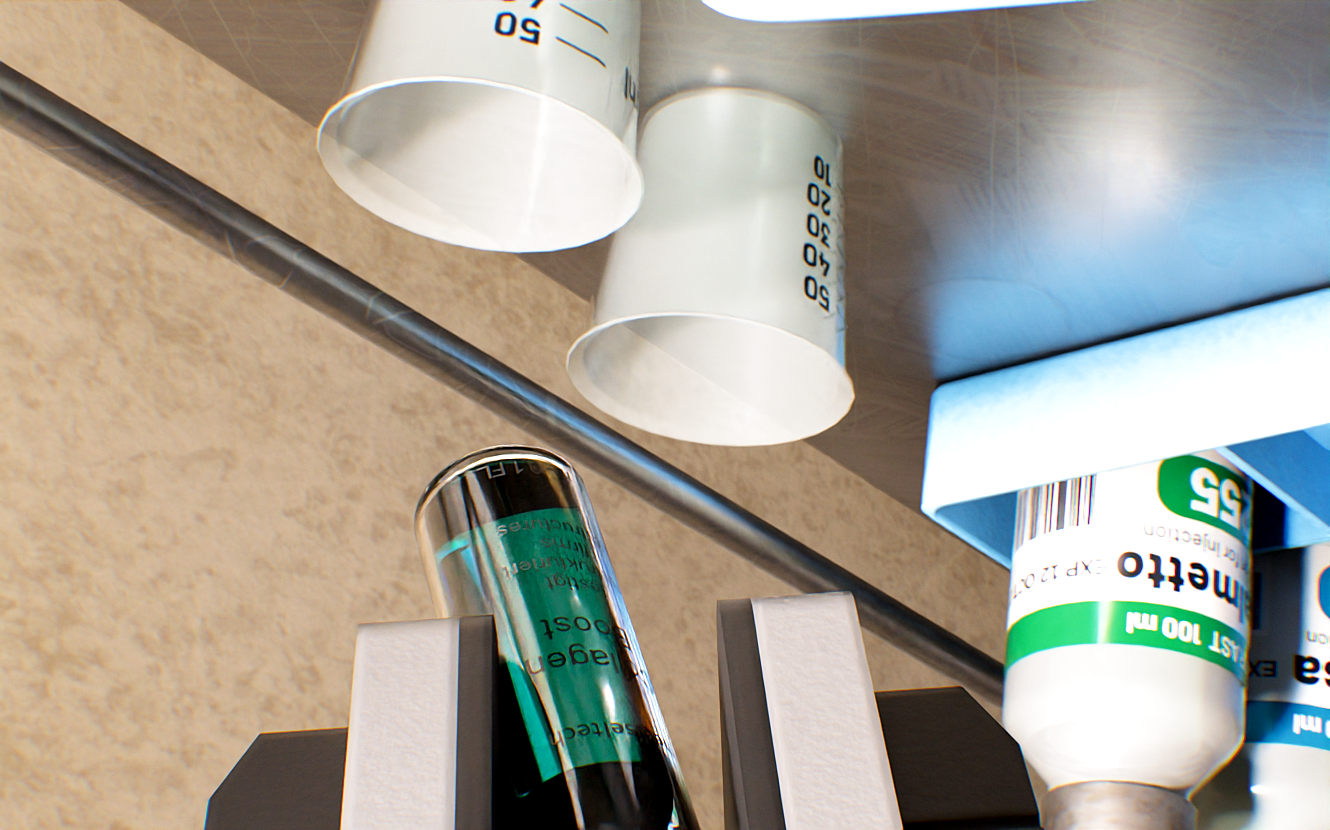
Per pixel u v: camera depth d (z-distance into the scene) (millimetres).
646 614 617
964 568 720
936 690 131
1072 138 488
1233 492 559
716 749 626
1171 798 535
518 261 607
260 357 541
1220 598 546
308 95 508
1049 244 524
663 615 621
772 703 123
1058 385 559
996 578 731
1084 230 517
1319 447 578
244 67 501
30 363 497
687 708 621
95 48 524
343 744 129
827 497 679
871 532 691
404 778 120
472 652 128
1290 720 579
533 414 533
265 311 545
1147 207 507
